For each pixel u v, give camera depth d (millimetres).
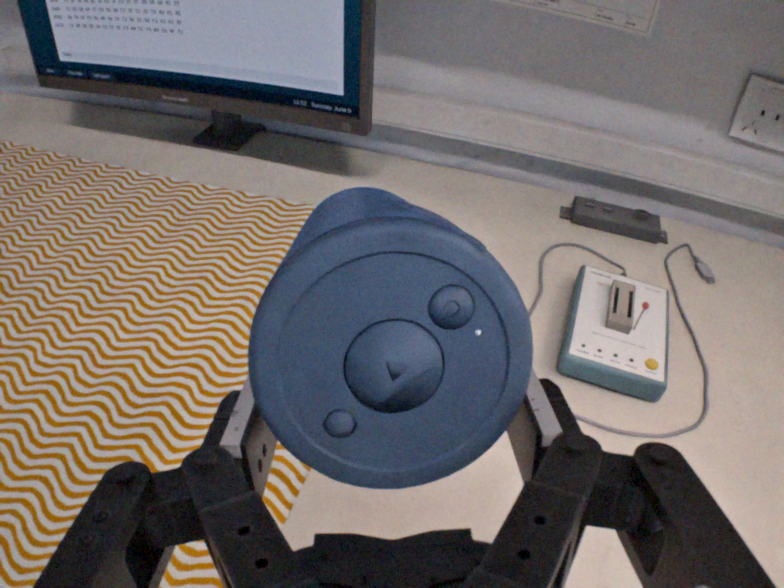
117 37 646
